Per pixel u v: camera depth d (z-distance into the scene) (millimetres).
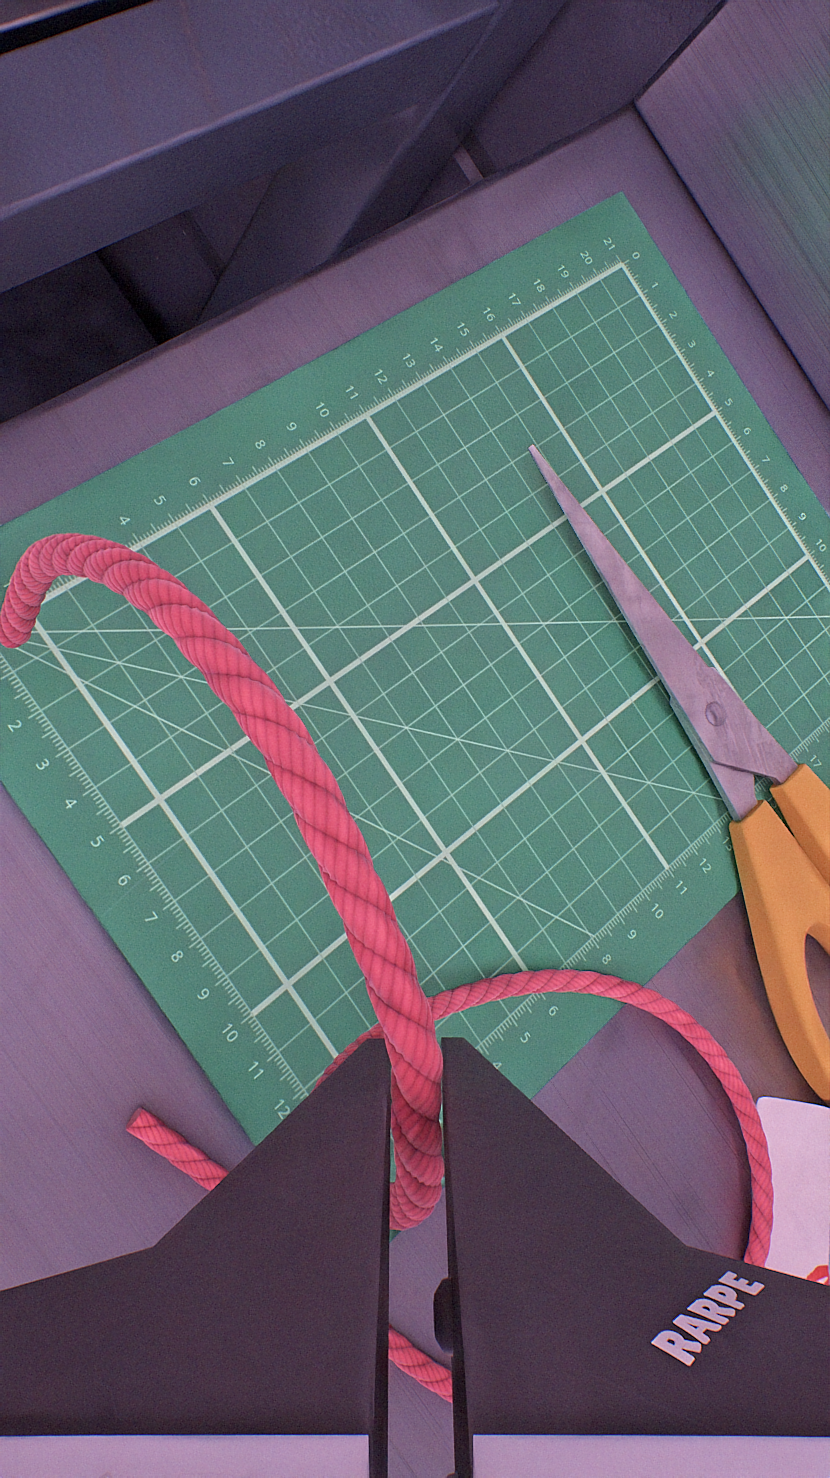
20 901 255
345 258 321
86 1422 75
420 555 308
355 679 293
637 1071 306
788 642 351
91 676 268
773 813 324
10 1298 86
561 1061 295
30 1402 76
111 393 286
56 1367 78
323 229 480
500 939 295
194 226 648
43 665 264
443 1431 268
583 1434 74
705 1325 81
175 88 310
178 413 292
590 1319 82
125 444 285
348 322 317
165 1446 71
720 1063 308
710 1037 309
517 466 326
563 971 295
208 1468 69
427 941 287
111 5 313
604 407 341
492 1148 107
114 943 260
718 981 321
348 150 445
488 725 306
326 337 313
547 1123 112
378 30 340
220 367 299
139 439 287
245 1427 74
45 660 265
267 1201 98
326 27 333
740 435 360
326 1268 89
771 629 349
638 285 355
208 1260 90
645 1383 77
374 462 308
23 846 258
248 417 296
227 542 287
